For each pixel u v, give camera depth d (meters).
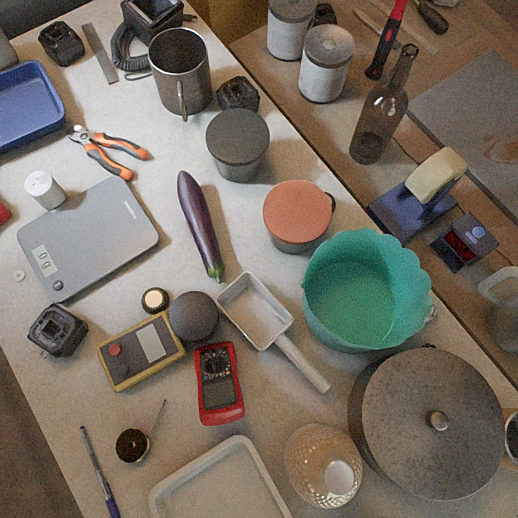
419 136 0.996
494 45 1.088
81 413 0.684
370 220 0.797
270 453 0.665
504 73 1.033
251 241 0.783
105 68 0.907
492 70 1.036
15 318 0.735
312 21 0.994
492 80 1.026
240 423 0.680
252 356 0.714
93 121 0.868
